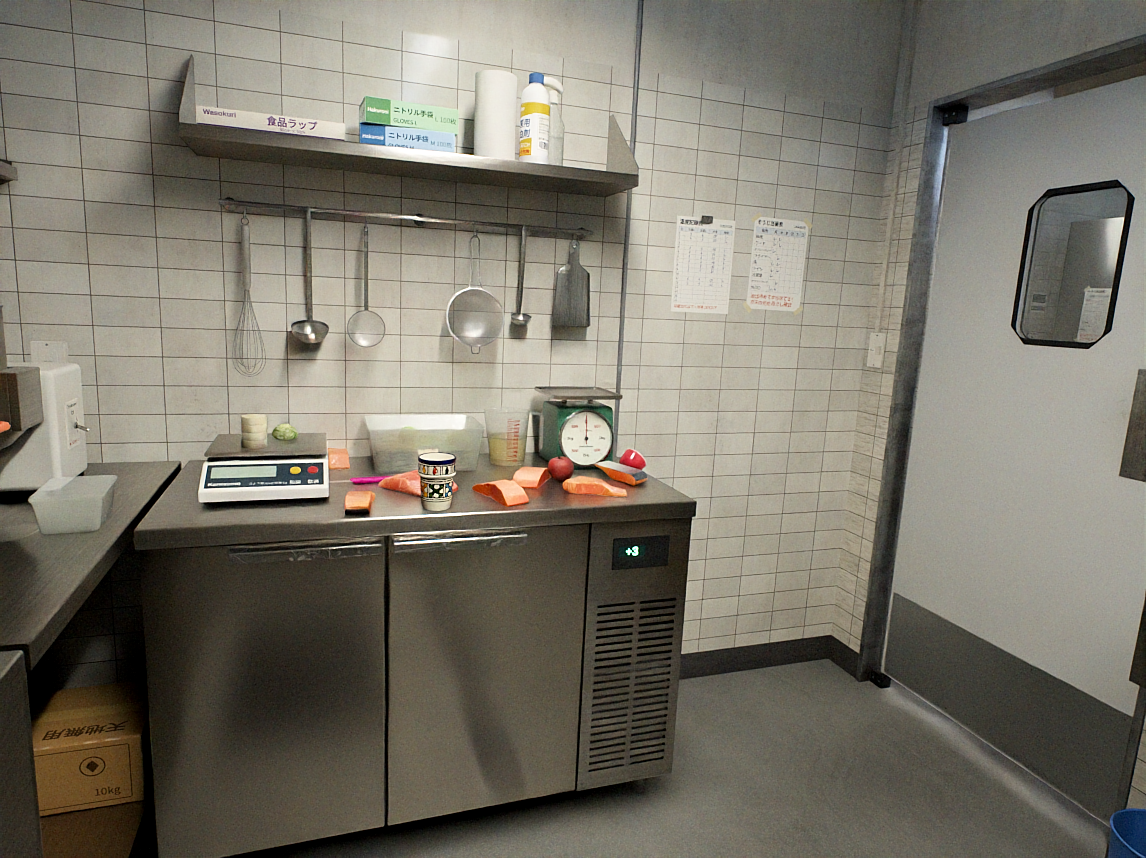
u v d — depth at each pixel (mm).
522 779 1736
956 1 2174
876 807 1941
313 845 1713
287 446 1669
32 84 1653
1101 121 1822
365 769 1598
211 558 1412
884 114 2413
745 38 2202
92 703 1662
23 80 1647
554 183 1939
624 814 1868
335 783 1581
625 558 1717
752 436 2473
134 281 1790
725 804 1924
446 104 1954
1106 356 1818
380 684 1574
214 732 1475
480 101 1840
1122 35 1726
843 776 2065
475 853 1712
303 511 1512
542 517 1615
